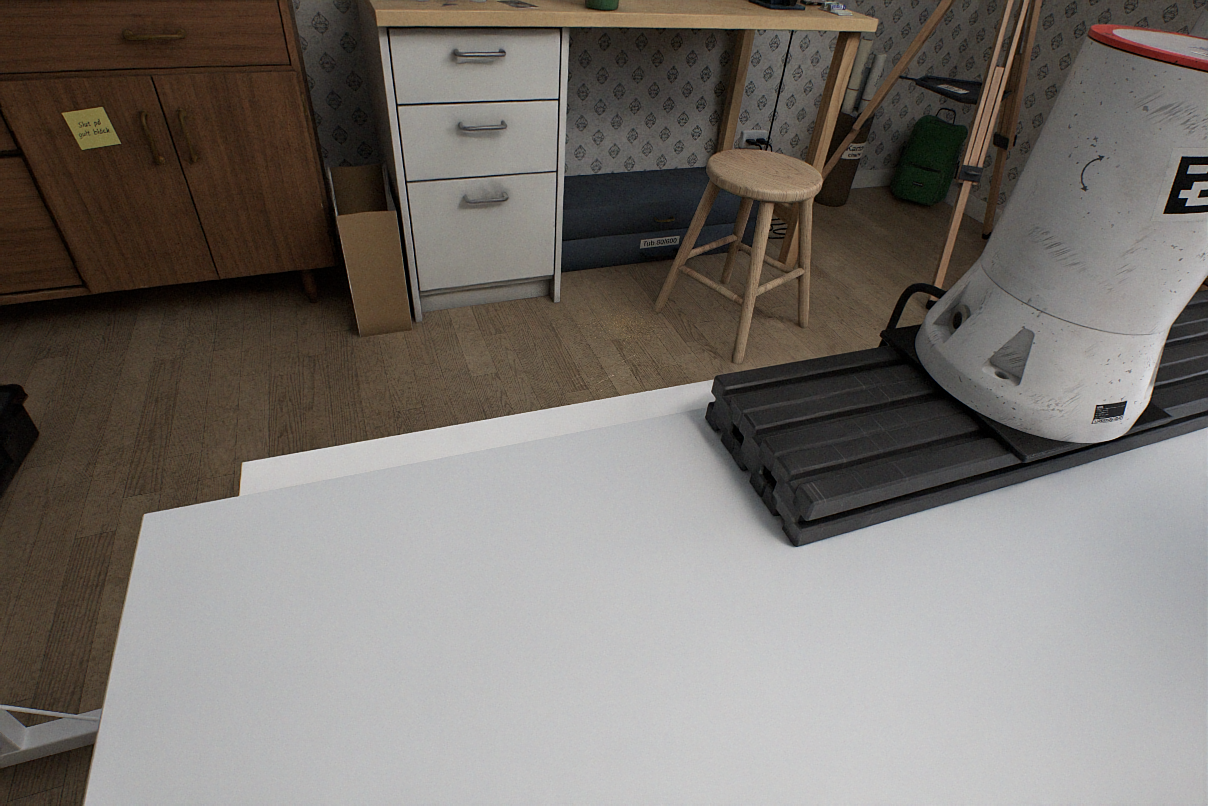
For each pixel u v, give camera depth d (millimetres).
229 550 347
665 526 384
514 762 277
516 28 1395
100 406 1415
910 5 2355
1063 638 344
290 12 1369
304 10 1706
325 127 1903
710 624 336
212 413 1426
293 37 1353
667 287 1829
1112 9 2039
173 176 1415
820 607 349
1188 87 295
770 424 402
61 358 1530
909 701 311
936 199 2682
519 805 265
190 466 1303
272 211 1539
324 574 341
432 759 275
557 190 1670
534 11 1351
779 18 1555
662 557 367
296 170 1502
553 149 1596
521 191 1635
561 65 1477
